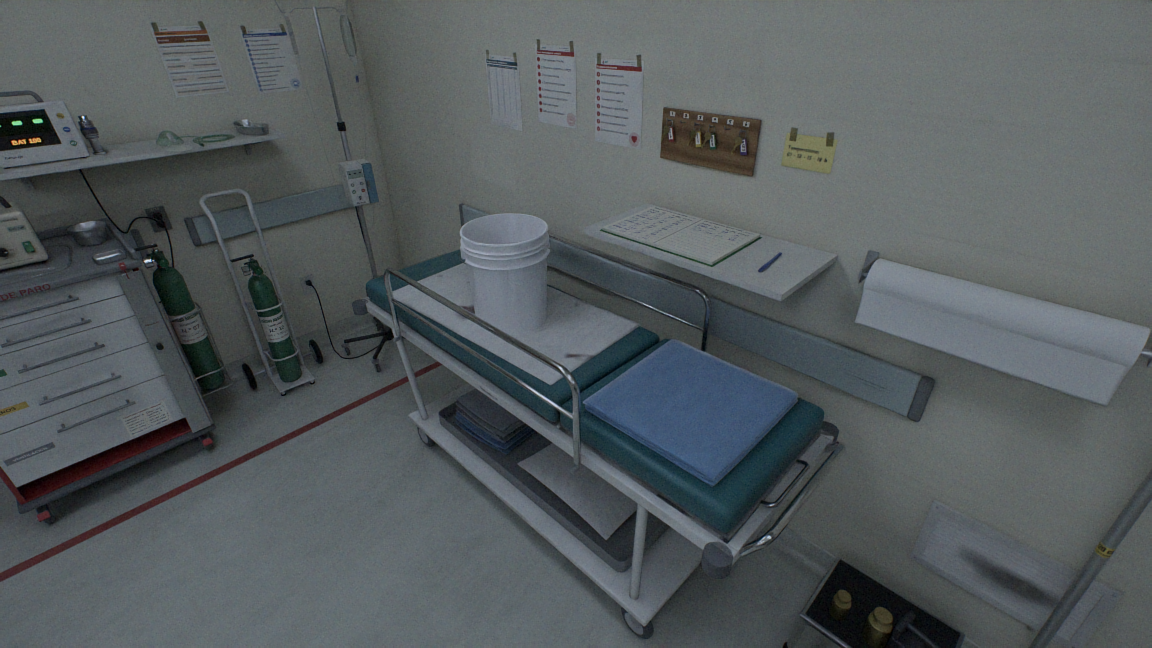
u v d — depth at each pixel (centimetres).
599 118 198.6
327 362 324.3
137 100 243.1
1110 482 131.1
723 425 149.0
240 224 285.3
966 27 118.9
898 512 172.4
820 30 138.4
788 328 173.1
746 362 192.4
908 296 133.9
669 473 138.8
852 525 186.3
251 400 294.7
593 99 197.7
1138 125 106.9
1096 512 135.3
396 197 334.5
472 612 191.1
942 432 153.7
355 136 313.8
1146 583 133.8
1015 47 114.7
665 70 172.9
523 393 173.9
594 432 154.0
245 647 183.0
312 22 279.8
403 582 201.4
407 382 305.9
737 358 194.5
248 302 303.6
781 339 175.9
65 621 192.6
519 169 241.7
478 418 235.4
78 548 217.7
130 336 222.1
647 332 197.1
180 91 252.1
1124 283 116.4
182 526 225.2
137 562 211.5
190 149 237.1
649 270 195.1
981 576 160.4
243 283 298.5
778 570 203.2
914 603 168.2
